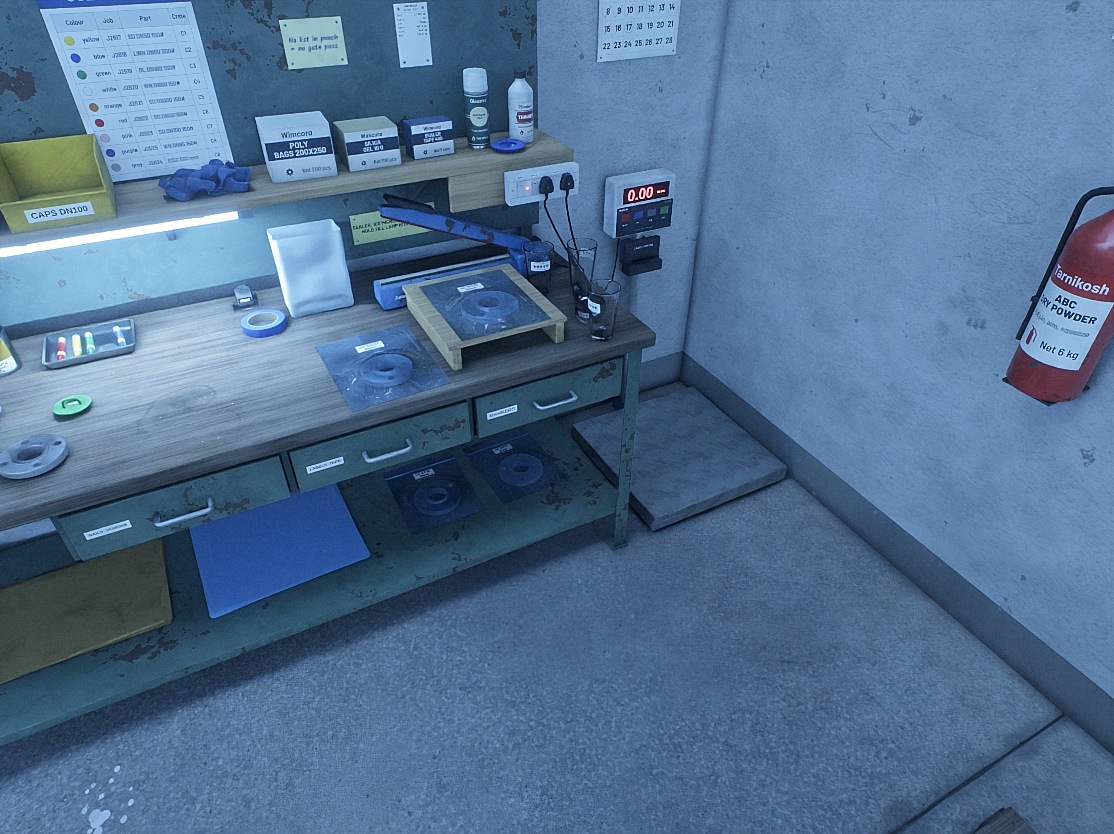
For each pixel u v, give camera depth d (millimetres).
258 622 1962
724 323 2860
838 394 2413
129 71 1658
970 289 1884
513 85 1988
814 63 2124
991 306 1845
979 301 1871
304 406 1666
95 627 1936
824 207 2242
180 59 1691
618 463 2681
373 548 2181
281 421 1620
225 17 1691
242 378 1756
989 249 1808
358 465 1743
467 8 1930
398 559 2147
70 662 1857
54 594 2022
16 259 1757
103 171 1623
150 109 1717
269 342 1891
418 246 2240
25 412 1637
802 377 2546
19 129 1624
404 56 1919
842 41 2018
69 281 1837
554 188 2021
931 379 2069
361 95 1924
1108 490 1713
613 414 2925
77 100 1642
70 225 1563
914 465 2211
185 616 1975
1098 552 1776
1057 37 1543
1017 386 1654
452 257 2322
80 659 1864
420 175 1864
